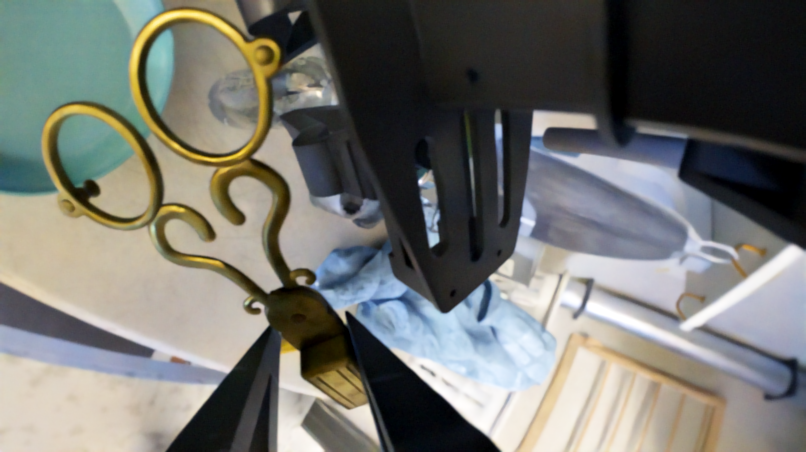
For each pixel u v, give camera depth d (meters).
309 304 0.090
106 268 0.160
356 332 0.094
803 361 0.356
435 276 0.075
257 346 0.092
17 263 0.115
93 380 0.246
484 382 0.471
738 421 0.449
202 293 0.224
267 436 0.080
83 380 0.237
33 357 0.195
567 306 0.809
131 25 0.118
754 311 0.418
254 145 0.059
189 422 0.064
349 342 0.099
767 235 0.168
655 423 0.574
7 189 0.091
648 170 0.392
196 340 0.232
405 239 0.064
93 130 0.126
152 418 0.316
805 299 0.294
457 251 0.077
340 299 0.315
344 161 0.081
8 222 0.107
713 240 0.280
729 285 0.219
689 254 0.293
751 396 0.457
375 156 0.051
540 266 0.925
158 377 0.317
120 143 0.134
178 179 0.181
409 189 0.058
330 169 0.089
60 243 0.133
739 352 0.471
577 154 0.412
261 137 0.059
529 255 0.472
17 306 0.462
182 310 0.214
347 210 0.280
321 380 0.098
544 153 0.265
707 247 0.283
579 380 0.741
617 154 0.062
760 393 0.444
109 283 0.164
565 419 0.701
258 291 0.083
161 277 0.193
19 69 0.086
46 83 0.099
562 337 0.832
